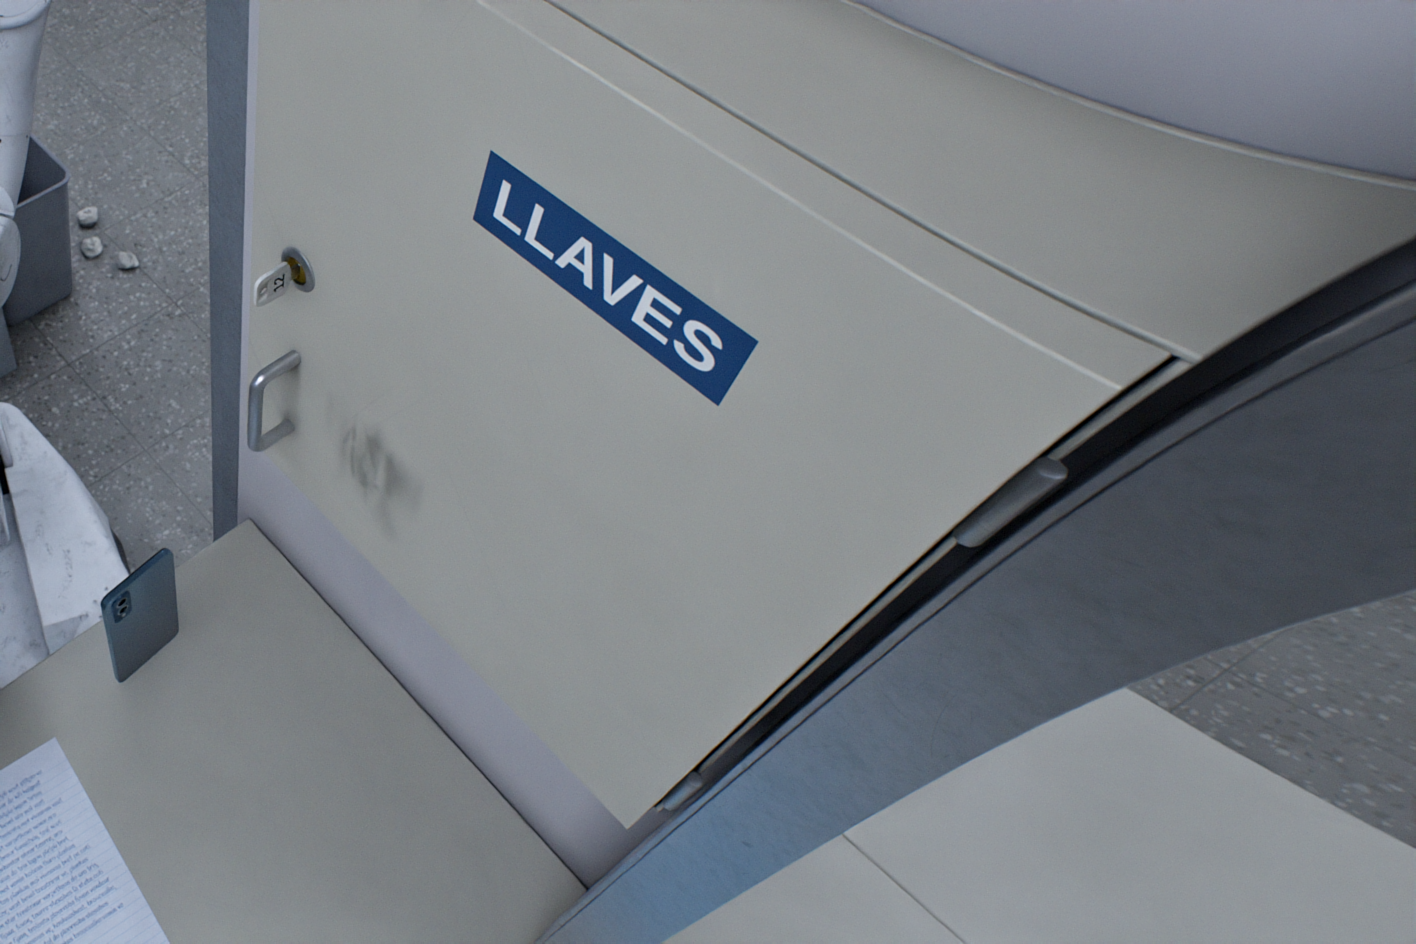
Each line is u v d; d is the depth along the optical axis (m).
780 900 0.919
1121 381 0.288
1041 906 0.920
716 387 0.391
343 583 1.024
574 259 0.415
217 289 0.922
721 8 0.383
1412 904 0.940
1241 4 0.322
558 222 0.412
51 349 2.531
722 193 0.348
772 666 0.444
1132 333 0.299
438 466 0.577
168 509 2.276
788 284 0.345
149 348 2.524
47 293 2.562
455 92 0.423
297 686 1.033
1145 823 0.957
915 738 0.428
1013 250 0.315
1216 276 0.306
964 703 0.400
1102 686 0.357
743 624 0.445
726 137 0.346
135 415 2.416
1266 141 0.331
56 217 2.392
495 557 0.577
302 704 1.023
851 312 0.333
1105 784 0.973
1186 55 0.332
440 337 0.514
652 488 0.447
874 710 0.437
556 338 0.448
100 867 0.946
